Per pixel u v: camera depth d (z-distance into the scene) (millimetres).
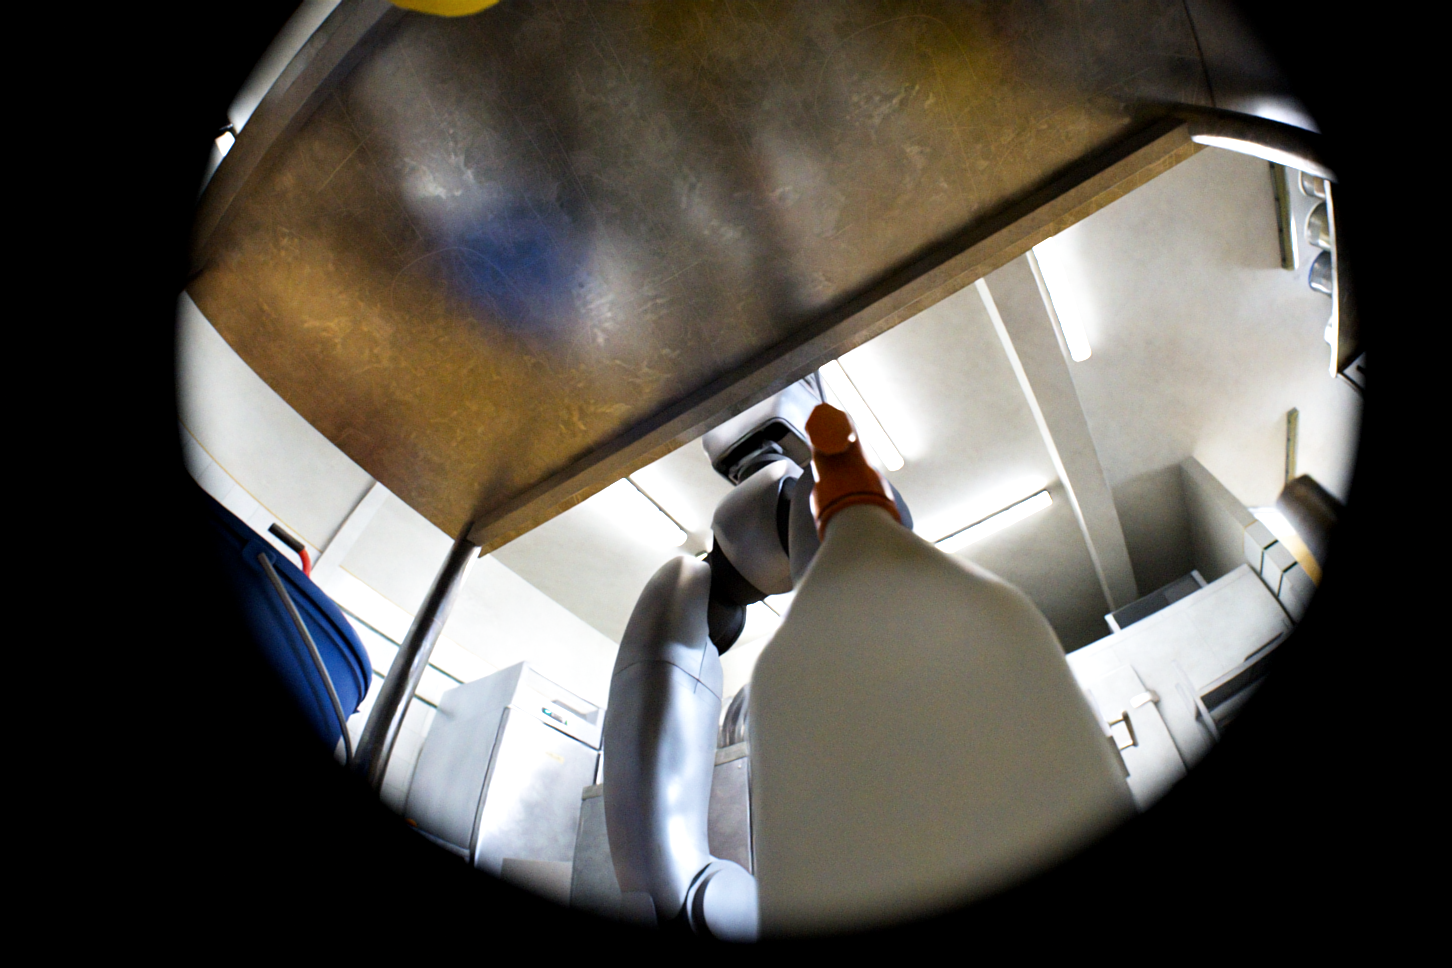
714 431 762
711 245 569
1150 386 3661
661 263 575
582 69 474
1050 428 3494
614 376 642
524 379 635
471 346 608
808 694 133
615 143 510
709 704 461
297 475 2983
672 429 645
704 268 581
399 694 512
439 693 3053
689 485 3810
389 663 2880
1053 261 3020
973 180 552
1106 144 538
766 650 154
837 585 164
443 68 461
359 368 611
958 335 3335
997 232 547
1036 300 3001
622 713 426
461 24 444
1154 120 527
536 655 3911
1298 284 3315
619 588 4338
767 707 137
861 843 98
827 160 533
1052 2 466
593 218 546
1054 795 95
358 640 305
